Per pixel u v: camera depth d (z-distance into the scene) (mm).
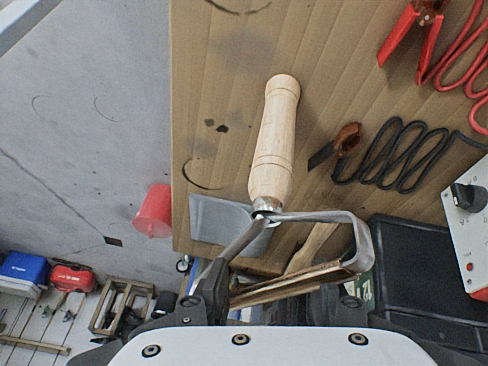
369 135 324
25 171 2016
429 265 394
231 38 263
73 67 1334
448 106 285
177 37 268
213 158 384
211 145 367
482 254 284
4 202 2392
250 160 378
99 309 3195
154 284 3431
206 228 513
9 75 1414
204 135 356
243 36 260
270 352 93
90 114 1539
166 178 1869
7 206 2438
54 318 3421
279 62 274
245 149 364
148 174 1862
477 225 297
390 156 336
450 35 237
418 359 91
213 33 261
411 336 120
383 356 91
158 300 3508
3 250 3236
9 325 3302
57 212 2404
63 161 1875
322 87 287
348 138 331
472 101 278
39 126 1658
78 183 2042
